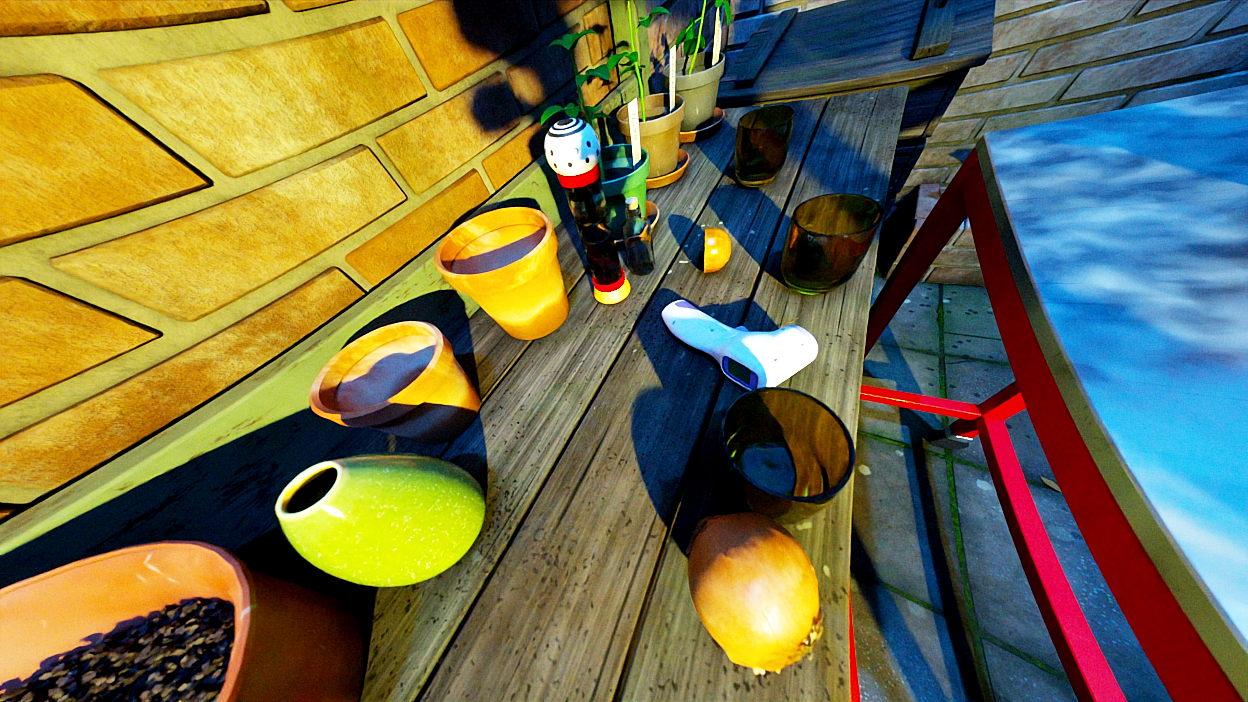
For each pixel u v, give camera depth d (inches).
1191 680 8.88
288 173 14.25
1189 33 42.61
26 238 11.01
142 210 12.15
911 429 42.31
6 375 11.32
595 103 28.82
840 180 20.64
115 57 11.59
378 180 16.34
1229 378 11.00
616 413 13.47
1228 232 13.75
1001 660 31.17
